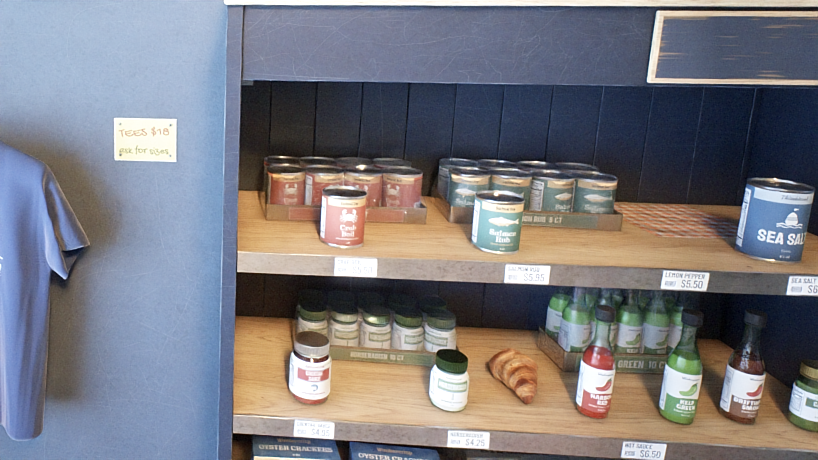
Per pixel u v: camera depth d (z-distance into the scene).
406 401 1.127
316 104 1.336
